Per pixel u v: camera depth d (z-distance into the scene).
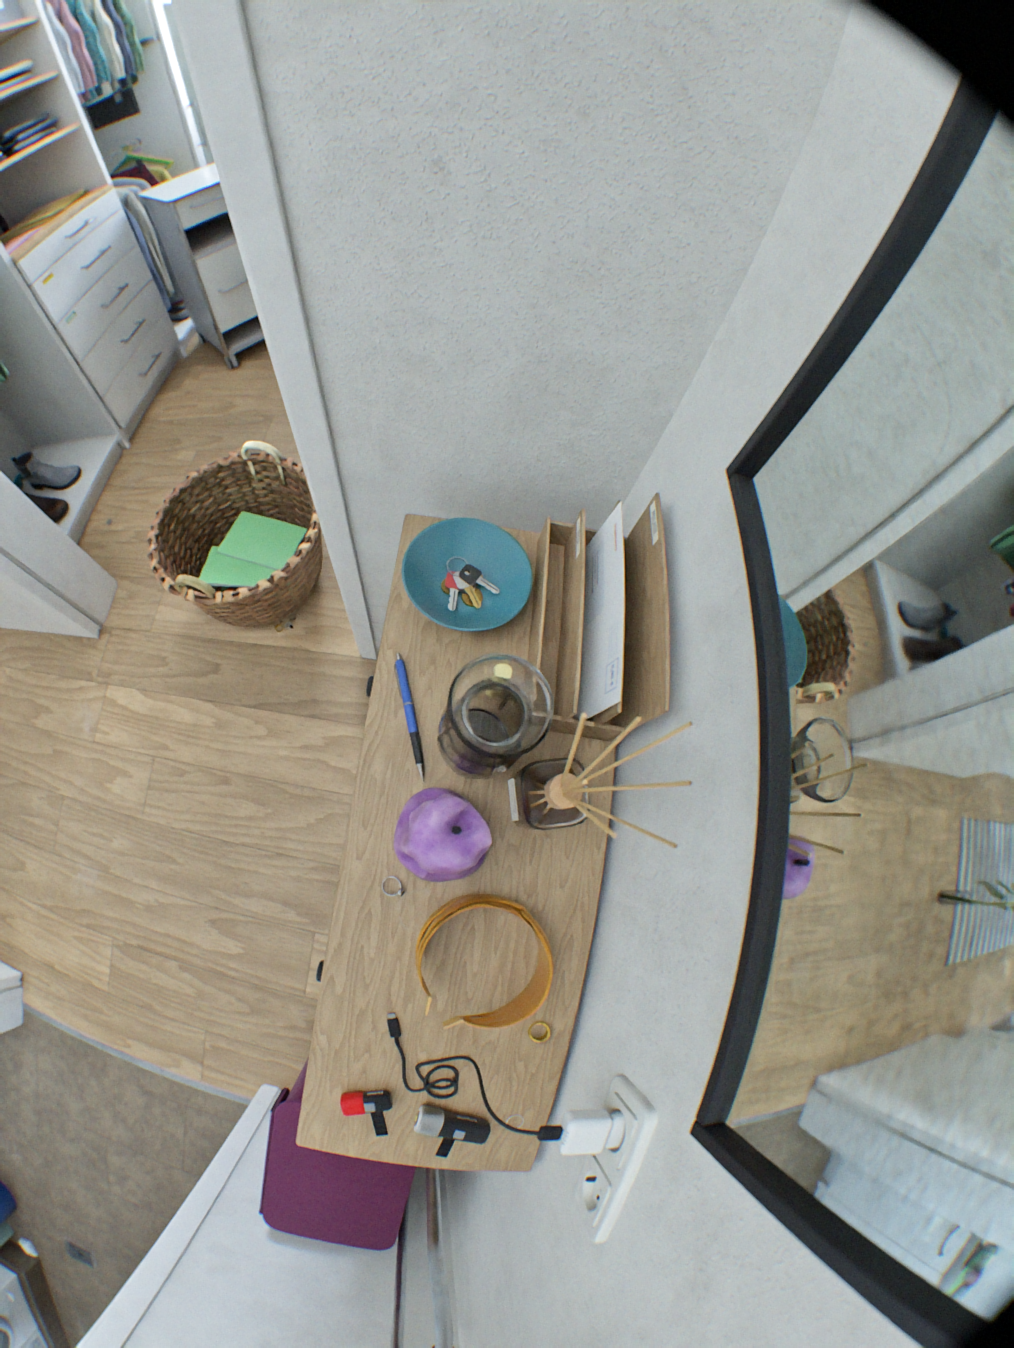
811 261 0.144
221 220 1.247
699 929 0.288
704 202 0.177
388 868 0.483
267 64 0.117
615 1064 0.339
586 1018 0.434
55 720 1.388
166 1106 1.082
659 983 0.319
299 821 1.285
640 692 0.427
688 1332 0.079
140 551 1.521
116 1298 0.267
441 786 0.501
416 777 0.504
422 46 0.105
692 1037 0.249
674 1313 0.101
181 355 1.787
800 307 0.174
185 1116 1.075
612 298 0.301
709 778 0.322
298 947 1.204
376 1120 0.413
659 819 0.394
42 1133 1.028
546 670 0.517
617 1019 0.367
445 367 0.430
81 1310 0.719
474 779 0.501
